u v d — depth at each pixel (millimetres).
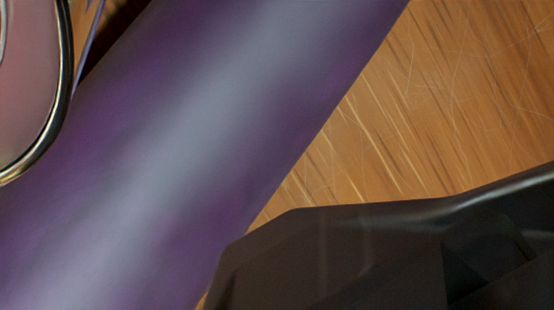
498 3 310
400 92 310
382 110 311
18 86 87
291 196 311
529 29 316
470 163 325
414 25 305
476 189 155
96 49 281
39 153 93
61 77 85
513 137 326
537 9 314
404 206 168
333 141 309
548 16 316
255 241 190
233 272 185
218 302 178
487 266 99
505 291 89
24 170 95
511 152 328
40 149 92
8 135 91
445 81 313
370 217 172
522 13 313
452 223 159
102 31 280
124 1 279
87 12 85
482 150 325
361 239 171
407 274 90
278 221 192
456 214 157
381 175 317
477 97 318
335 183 314
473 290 92
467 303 90
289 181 309
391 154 316
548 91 324
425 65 310
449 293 92
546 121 328
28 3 80
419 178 321
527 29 316
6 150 93
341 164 312
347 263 169
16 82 86
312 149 308
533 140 329
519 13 313
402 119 313
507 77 319
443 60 311
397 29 304
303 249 179
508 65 318
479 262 100
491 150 325
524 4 313
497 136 324
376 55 304
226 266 189
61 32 81
